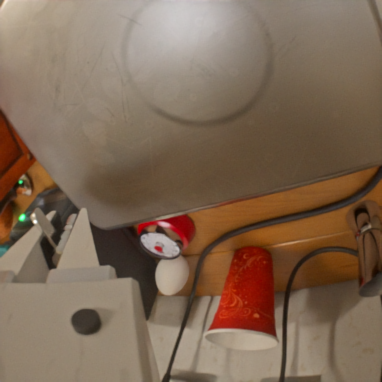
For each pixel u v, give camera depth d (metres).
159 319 0.416
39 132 0.123
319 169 0.099
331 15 0.057
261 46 0.073
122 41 0.081
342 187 0.201
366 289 0.172
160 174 0.123
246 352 0.300
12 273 0.062
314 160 0.097
